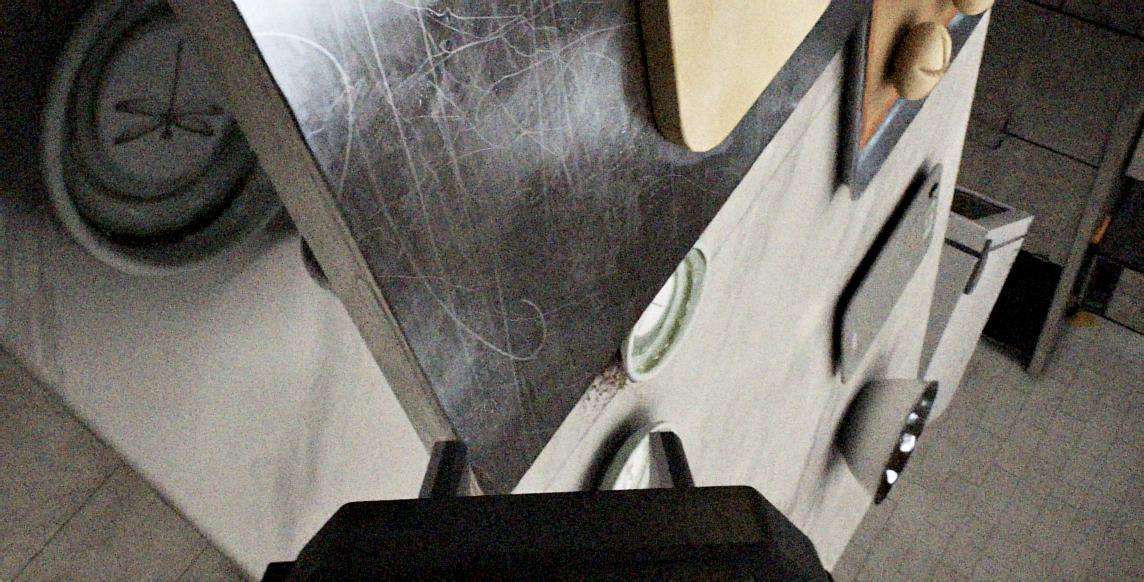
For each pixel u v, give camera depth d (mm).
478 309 301
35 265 320
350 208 239
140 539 1702
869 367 1411
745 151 419
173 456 400
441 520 224
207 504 427
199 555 1836
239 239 350
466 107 259
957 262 1945
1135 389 3762
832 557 1800
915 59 887
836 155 920
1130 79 2763
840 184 965
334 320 445
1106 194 3043
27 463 1460
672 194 378
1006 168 3244
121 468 1606
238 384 413
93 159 310
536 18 268
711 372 882
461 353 303
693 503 227
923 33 887
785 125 789
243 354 408
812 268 1002
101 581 1669
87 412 359
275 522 469
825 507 1561
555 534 217
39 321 329
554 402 368
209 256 343
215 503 431
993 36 2929
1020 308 3966
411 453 539
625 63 313
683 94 326
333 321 445
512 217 296
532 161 293
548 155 299
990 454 3713
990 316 3967
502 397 335
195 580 1855
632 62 316
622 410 753
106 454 1570
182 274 368
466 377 311
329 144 225
